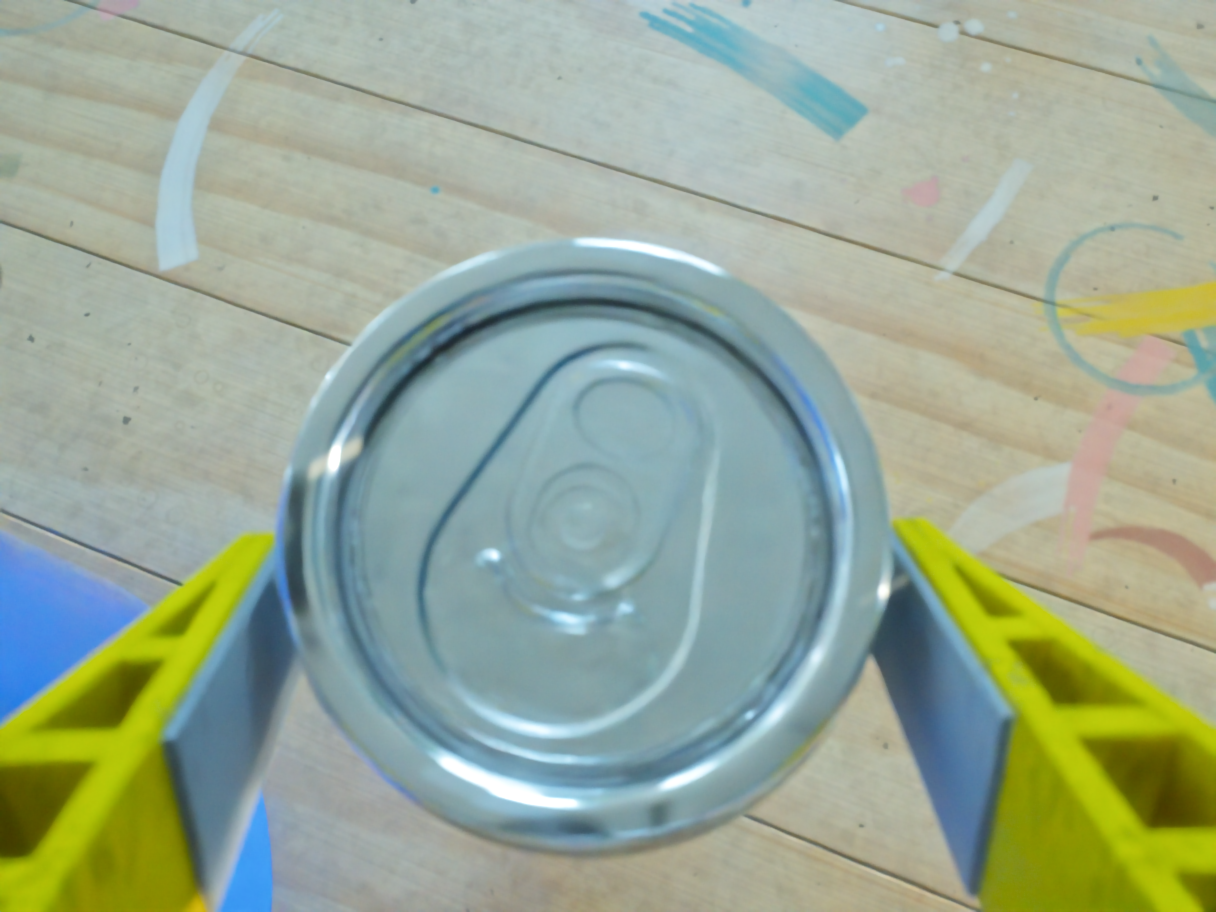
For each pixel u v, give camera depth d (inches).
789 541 3.99
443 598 3.99
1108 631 11.39
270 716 4.15
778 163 13.39
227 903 9.74
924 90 13.59
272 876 11.15
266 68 14.32
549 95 13.91
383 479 4.09
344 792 11.37
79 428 12.86
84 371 13.10
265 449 12.63
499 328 4.31
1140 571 11.56
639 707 3.85
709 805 3.60
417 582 3.99
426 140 13.82
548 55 14.11
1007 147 13.26
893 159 13.31
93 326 13.28
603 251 4.13
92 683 3.41
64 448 12.80
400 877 11.07
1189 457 11.92
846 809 11.00
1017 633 3.59
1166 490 11.82
